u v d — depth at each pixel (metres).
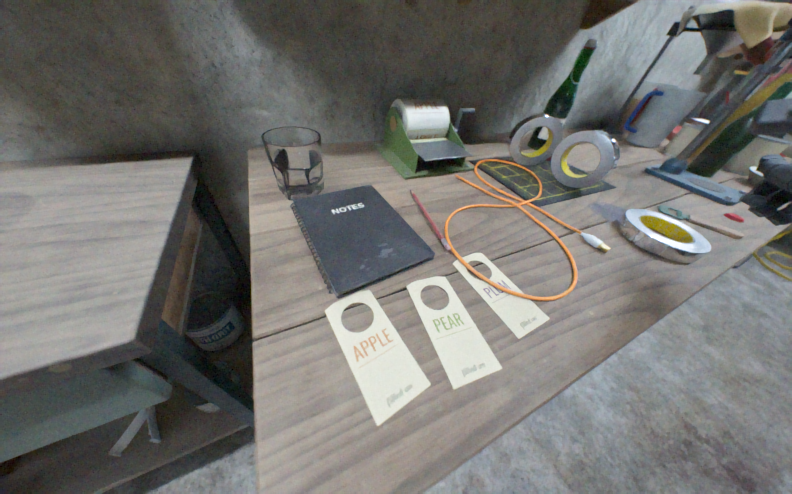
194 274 0.469
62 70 0.378
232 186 0.599
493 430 0.199
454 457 0.184
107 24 0.369
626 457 0.865
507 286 0.316
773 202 0.301
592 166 0.690
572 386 1.029
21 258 0.274
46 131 0.412
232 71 0.463
